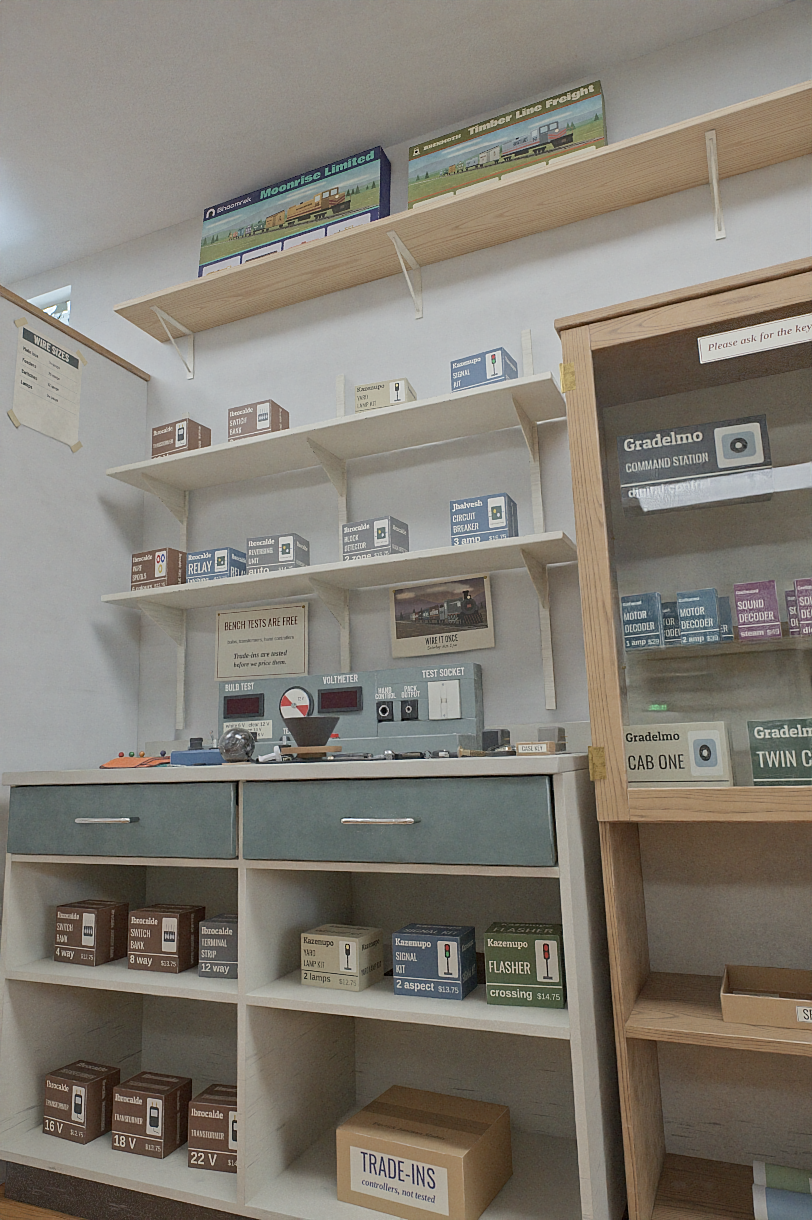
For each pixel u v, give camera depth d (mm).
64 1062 1899
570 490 1921
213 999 1557
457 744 1711
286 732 2028
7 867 1825
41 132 2205
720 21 1936
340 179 2247
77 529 2202
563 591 1889
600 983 1452
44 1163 1656
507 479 1991
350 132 2242
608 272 1969
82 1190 1644
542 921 1763
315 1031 1742
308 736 1564
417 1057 1827
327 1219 1410
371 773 1470
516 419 1945
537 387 1776
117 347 2617
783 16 1893
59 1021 1898
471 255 2134
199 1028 2067
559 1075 1700
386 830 1448
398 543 1918
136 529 2419
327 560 2165
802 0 1881
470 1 1862
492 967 1426
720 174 1872
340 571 1898
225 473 2244
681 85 1969
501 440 2014
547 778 1348
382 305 2223
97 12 1858
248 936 1558
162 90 2080
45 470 2121
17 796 1822
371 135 2255
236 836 1598
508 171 2026
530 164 2003
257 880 1605
